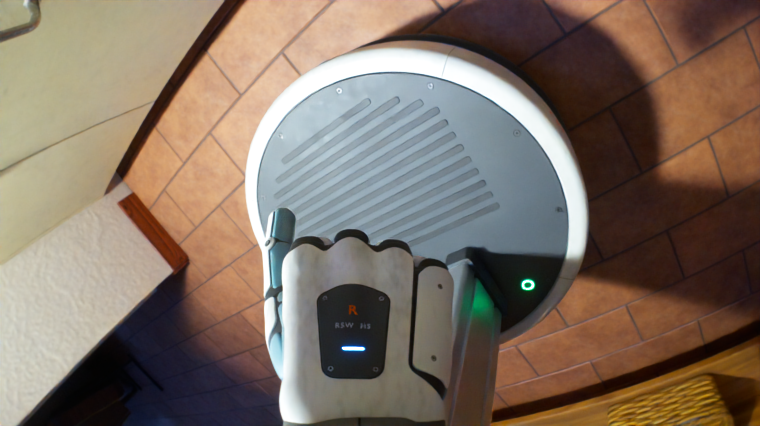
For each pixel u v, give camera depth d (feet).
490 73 1.349
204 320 4.352
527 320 1.812
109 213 3.336
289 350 0.455
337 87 1.537
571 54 1.913
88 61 1.465
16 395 1.999
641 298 2.481
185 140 3.054
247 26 2.401
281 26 2.338
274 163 1.816
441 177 1.588
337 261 0.548
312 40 2.329
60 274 2.714
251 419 5.490
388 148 1.603
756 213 1.893
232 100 2.722
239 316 4.040
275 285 0.601
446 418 1.049
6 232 2.018
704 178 1.943
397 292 0.518
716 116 1.757
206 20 2.057
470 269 1.641
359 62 1.457
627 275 2.428
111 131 2.323
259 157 1.822
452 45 1.627
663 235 2.206
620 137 2.031
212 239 3.545
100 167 2.678
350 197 1.778
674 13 1.602
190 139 3.030
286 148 1.754
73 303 2.704
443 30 2.074
